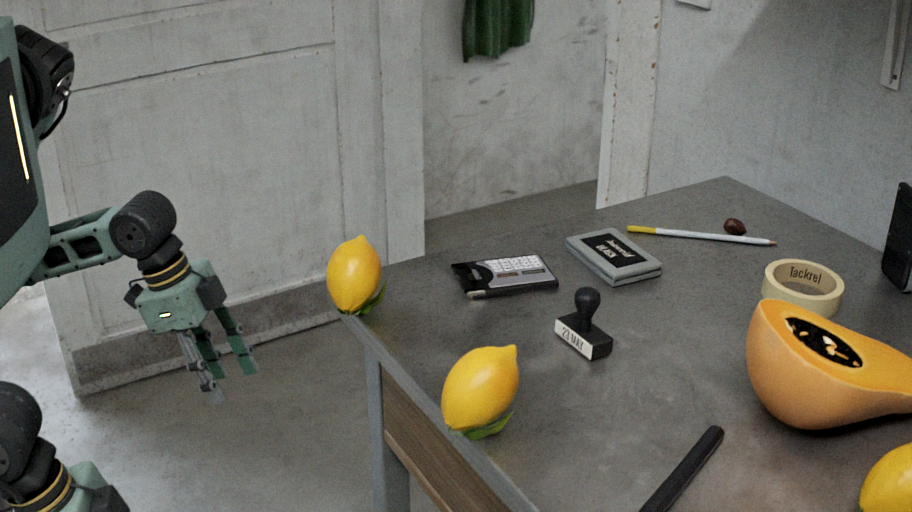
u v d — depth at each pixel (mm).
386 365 814
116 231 988
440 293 893
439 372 764
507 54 3025
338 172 2330
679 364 756
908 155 885
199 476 1927
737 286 882
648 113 1303
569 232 1016
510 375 664
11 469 626
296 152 2233
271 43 2058
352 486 1889
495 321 839
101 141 1948
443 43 2881
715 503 589
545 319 839
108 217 1015
